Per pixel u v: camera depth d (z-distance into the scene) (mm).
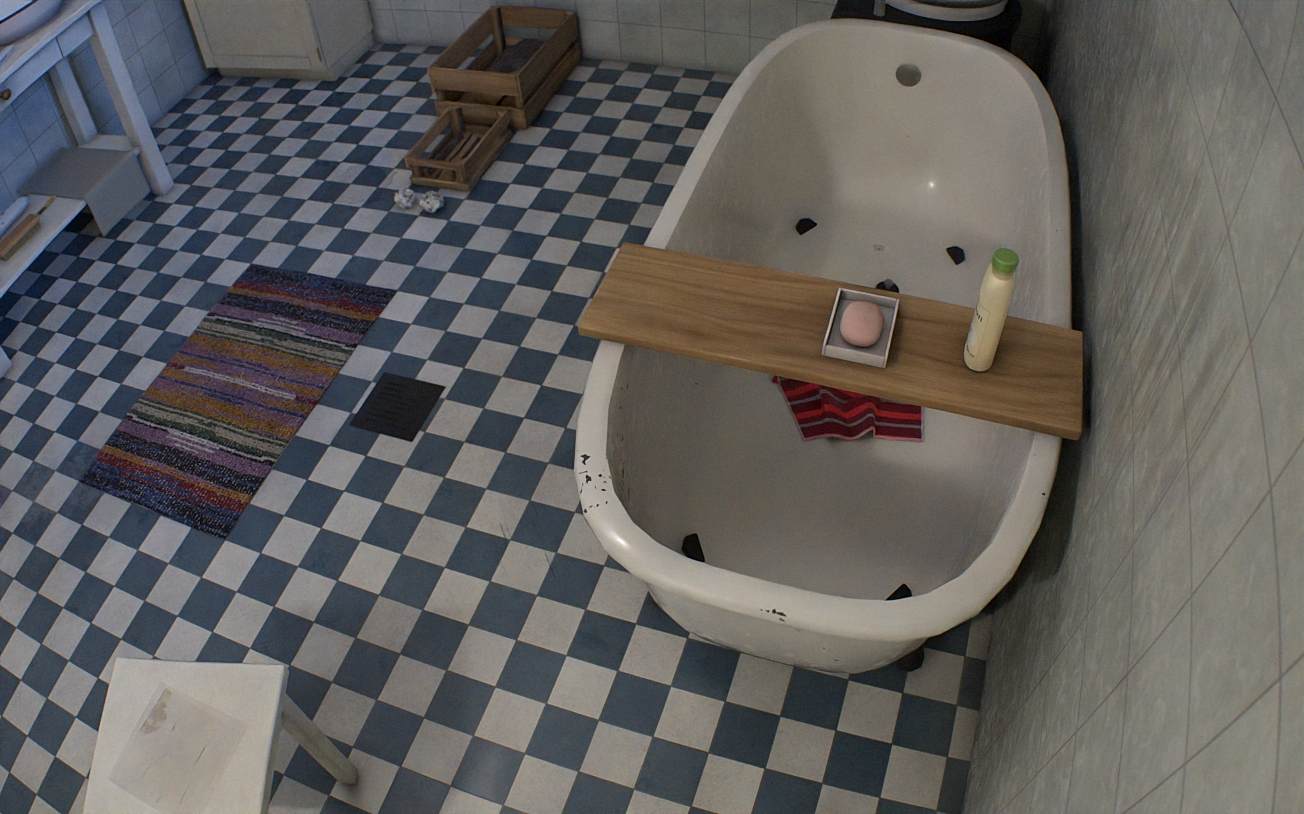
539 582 1750
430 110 2922
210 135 2970
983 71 1895
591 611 1702
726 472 1687
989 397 1197
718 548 1579
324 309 2300
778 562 1556
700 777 1481
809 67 1985
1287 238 586
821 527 1598
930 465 1665
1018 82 1803
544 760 1516
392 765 1518
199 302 2368
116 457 2015
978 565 1055
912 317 1303
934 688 1553
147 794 1089
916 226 2108
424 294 2315
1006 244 1847
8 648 1676
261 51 3061
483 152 2612
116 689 1197
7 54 1977
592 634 1671
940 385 1216
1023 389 1202
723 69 2945
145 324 2329
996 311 1137
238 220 2604
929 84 1986
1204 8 848
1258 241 651
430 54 3195
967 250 2033
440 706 1590
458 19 3116
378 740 1550
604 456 1200
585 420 1240
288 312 2304
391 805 1469
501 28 3042
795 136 2070
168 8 2968
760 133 1914
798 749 1502
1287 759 416
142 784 1099
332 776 1505
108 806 1074
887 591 1500
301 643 1683
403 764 1519
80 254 2584
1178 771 585
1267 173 640
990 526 1259
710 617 1224
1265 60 646
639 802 1459
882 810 1418
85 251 2591
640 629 1672
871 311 1273
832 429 1718
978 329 1174
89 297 2434
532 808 1460
